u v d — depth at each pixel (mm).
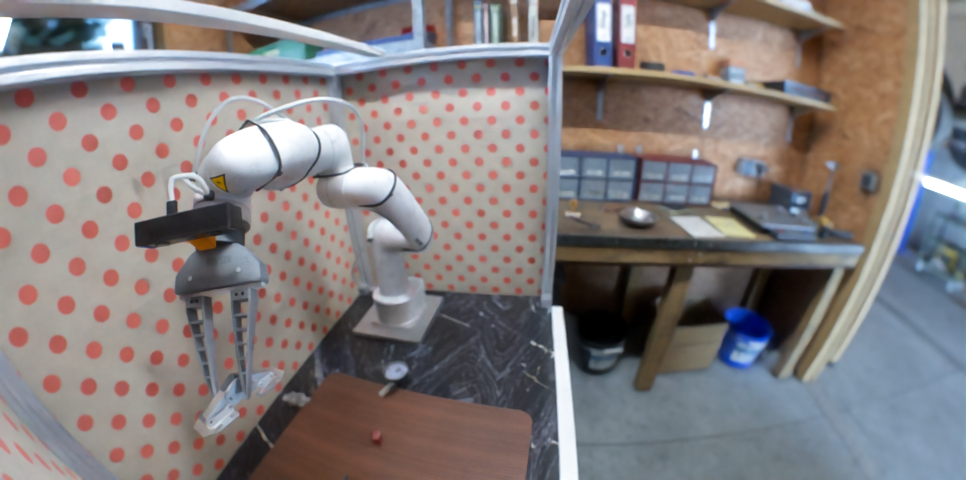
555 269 1518
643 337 1641
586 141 1426
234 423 425
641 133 1367
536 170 770
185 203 361
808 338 1098
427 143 774
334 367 651
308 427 490
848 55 817
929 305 1334
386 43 968
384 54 679
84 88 176
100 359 210
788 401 1084
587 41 1177
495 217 837
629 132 1375
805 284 1249
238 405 444
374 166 817
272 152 317
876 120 744
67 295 177
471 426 520
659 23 1134
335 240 810
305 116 643
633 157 1279
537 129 727
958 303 1198
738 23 1049
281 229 597
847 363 1165
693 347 1341
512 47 627
